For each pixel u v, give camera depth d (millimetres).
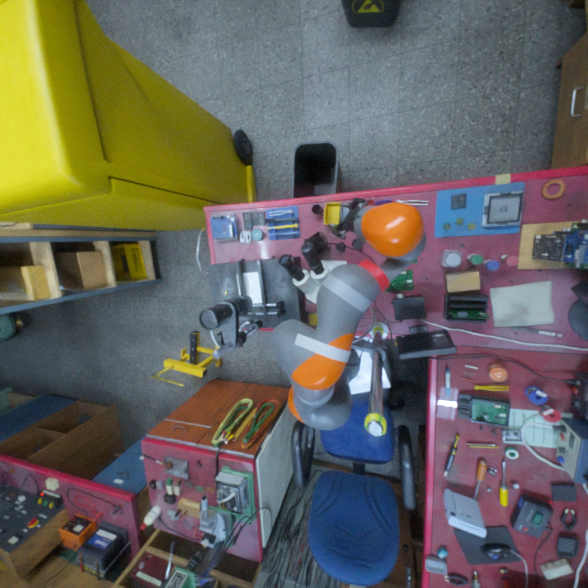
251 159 1968
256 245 1221
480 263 909
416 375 1917
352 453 1673
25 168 845
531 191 891
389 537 1284
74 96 838
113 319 2712
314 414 941
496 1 1417
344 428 1658
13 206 999
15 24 762
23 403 3078
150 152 1111
